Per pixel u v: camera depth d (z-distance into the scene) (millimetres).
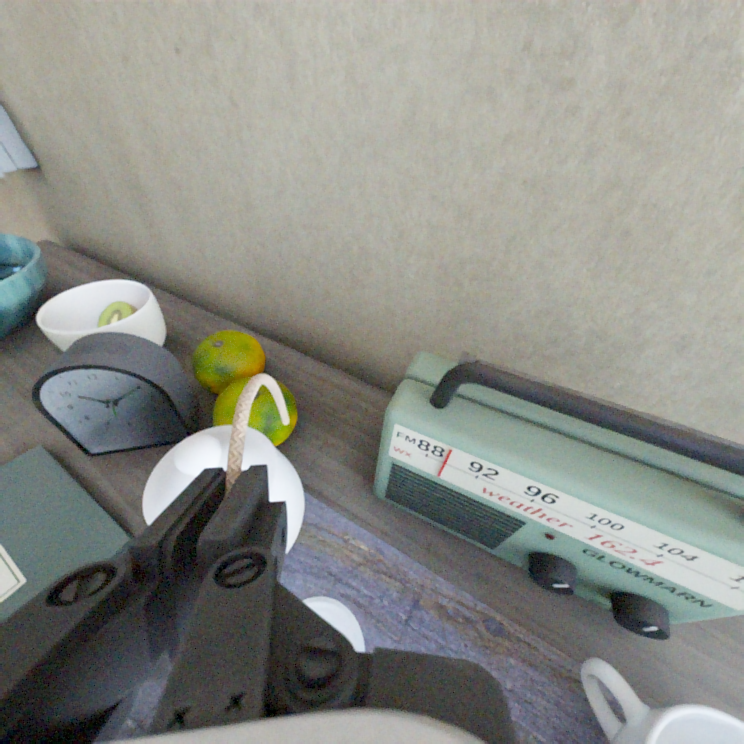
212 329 449
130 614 55
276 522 81
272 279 392
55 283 511
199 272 464
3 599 209
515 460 174
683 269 193
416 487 234
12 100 431
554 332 257
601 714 183
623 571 191
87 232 565
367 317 351
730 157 158
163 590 64
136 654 56
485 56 179
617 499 161
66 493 261
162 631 63
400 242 275
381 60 203
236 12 228
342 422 346
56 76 360
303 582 237
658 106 159
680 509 158
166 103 307
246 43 237
